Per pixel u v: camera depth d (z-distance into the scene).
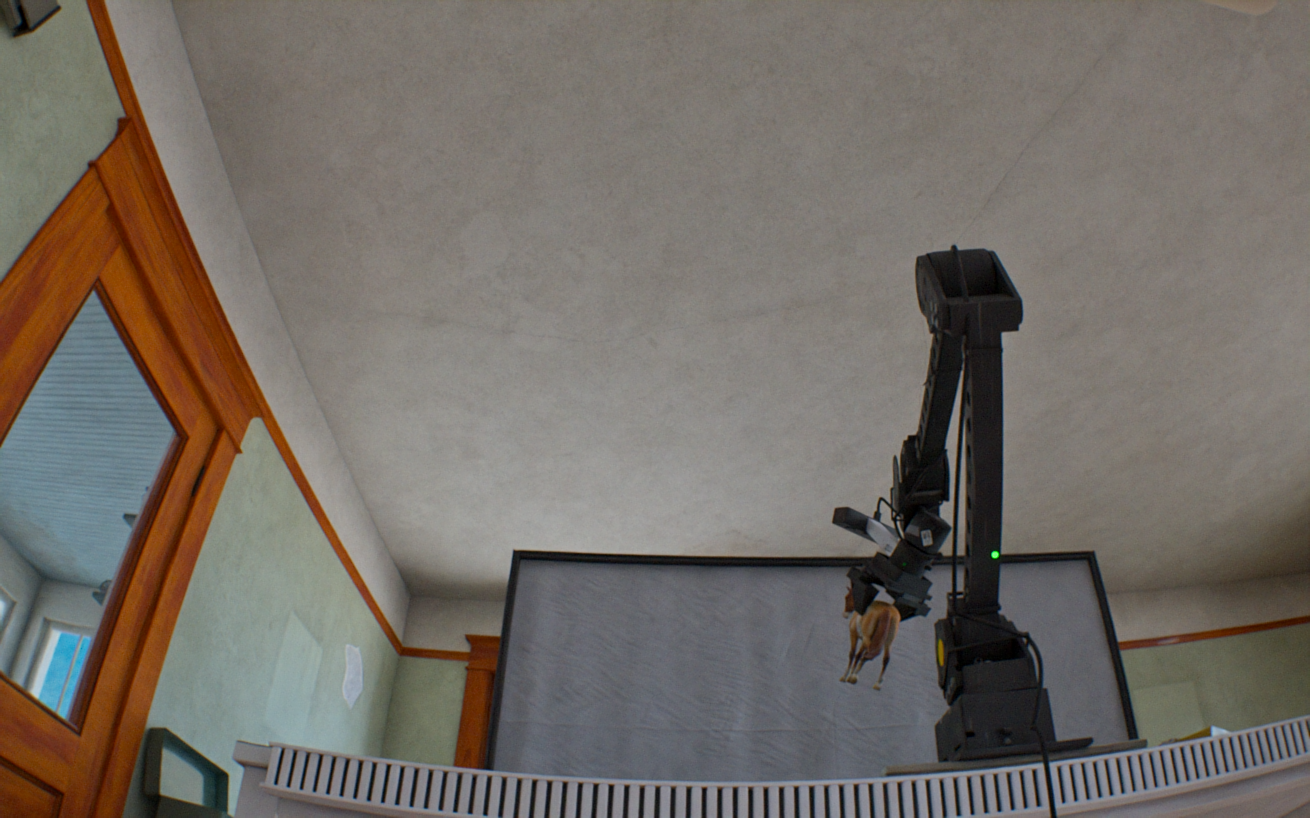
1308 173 2.106
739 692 1.880
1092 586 2.020
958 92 2.095
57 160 1.547
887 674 1.892
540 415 3.176
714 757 1.771
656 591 2.066
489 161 2.346
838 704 1.852
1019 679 0.739
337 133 2.272
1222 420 3.044
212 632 2.296
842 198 2.391
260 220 2.511
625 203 2.445
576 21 2.014
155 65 1.897
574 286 2.694
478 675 4.005
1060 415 3.060
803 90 2.135
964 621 0.809
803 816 0.607
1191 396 2.942
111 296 1.816
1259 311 2.575
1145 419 3.058
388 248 2.595
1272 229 2.296
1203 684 3.713
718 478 3.426
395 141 2.296
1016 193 2.324
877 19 1.960
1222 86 1.946
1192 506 3.525
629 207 2.456
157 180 1.910
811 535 3.726
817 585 2.070
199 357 2.239
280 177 2.386
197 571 2.235
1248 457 3.229
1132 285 2.547
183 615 2.136
